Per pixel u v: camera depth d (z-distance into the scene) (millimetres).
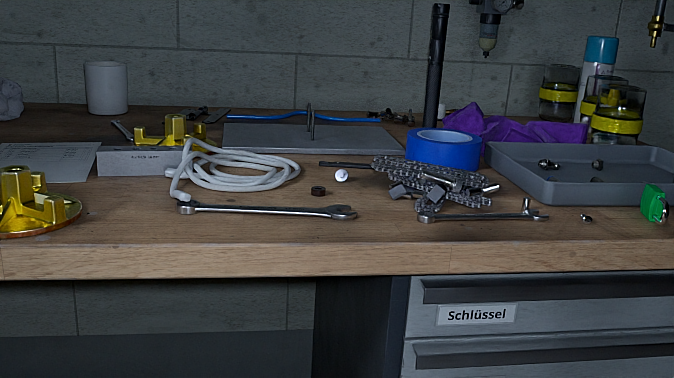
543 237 686
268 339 1512
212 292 1450
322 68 1324
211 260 620
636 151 1031
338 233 661
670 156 998
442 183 769
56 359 1439
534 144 996
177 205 688
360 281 898
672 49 1442
